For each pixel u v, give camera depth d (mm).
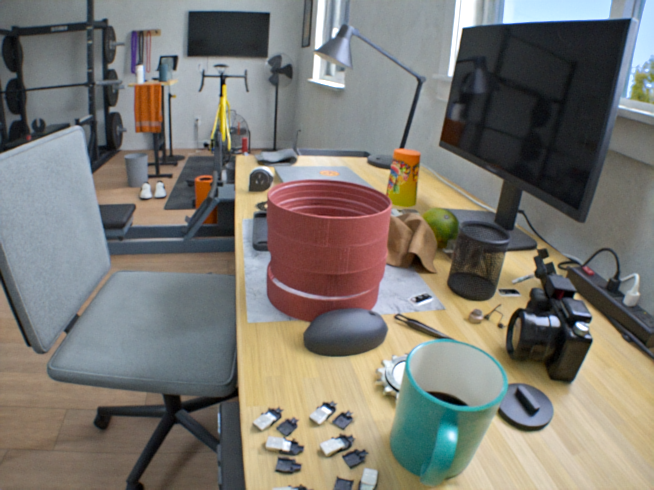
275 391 393
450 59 1258
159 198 3070
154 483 962
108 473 959
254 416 361
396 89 1773
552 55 597
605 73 484
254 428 347
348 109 2568
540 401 383
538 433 351
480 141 837
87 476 933
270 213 486
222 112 3271
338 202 600
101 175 3597
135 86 3064
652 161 575
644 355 463
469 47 873
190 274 1135
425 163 1532
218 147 2995
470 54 870
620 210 673
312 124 3812
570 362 405
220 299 1017
